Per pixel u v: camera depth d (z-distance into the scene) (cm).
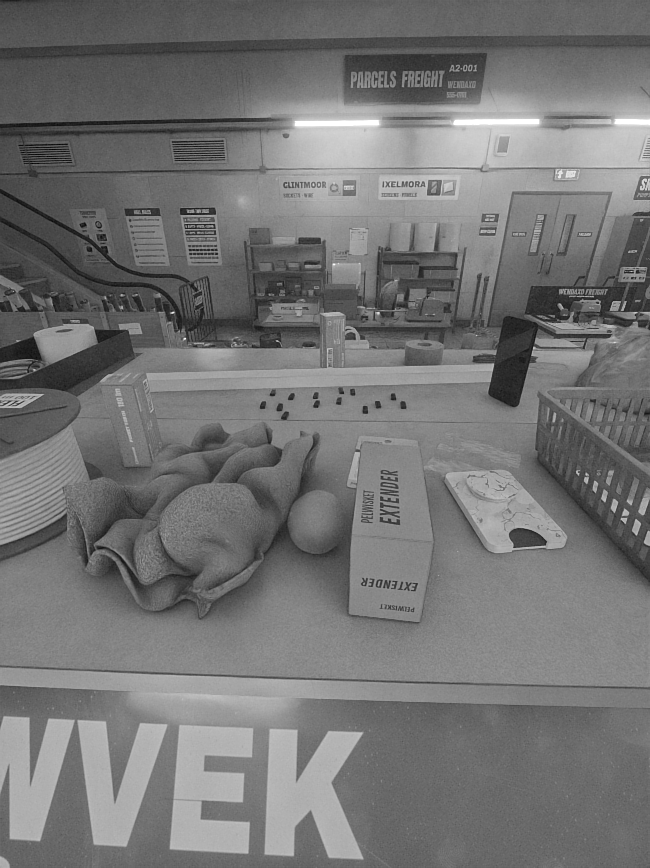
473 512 43.4
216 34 524.2
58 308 212.2
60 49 545.4
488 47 546.1
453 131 593.6
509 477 47.5
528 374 86.0
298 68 564.7
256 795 27.2
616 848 25.9
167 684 28.6
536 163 608.9
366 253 679.7
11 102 594.2
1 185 648.4
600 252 665.4
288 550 40.0
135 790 27.4
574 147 597.2
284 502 39.3
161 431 63.0
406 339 652.3
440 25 512.1
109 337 99.6
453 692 28.0
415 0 525.9
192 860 26.5
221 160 620.2
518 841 26.1
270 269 658.2
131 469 53.2
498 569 37.6
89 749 28.0
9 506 38.9
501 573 37.2
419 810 26.7
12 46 536.3
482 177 620.5
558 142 595.1
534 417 67.0
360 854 26.3
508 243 664.6
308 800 27.0
